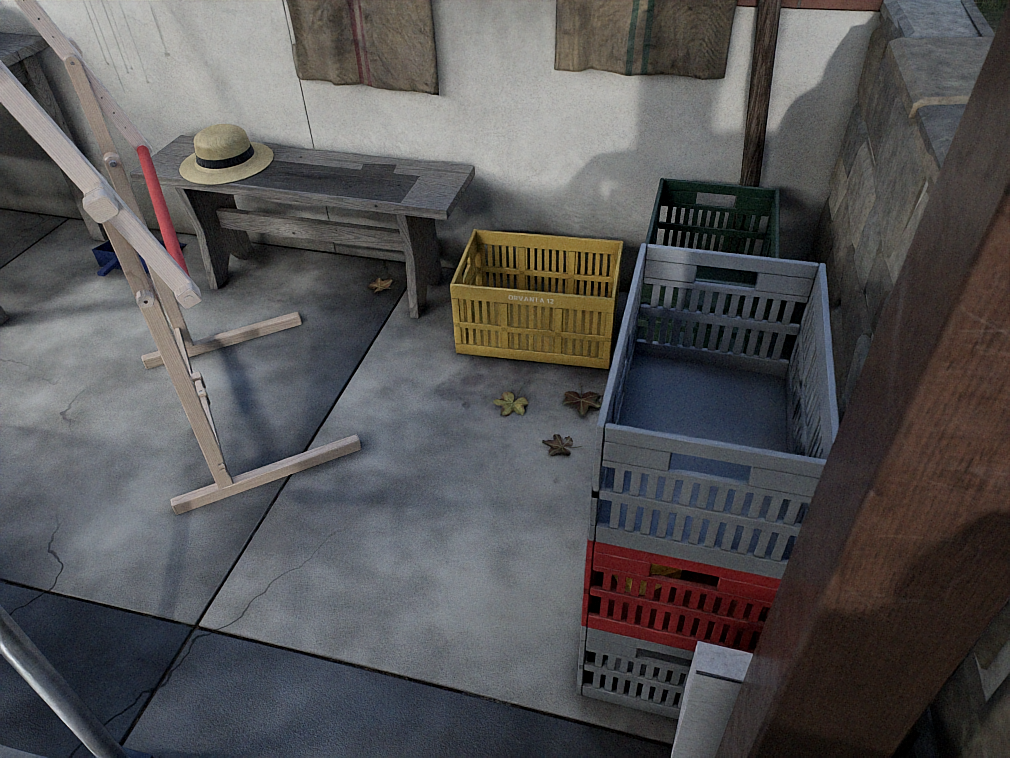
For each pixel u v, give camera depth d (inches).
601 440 42.99
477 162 99.90
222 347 99.87
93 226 118.76
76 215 125.25
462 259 94.23
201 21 97.13
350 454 85.06
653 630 54.53
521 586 71.88
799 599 31.39
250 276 112.15
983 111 19.43
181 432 88.34
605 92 89.59
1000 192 17.47
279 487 81.76
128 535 77.57
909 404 21.58
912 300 22.58
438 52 91.65
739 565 47.08
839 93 83.25
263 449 85.98
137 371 96.66
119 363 97.92
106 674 66.59
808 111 85.25
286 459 82.72
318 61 95.19
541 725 62.22
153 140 111.32
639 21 81.59
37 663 47.13
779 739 35.28
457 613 69.94
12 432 89.07
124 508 80.19
